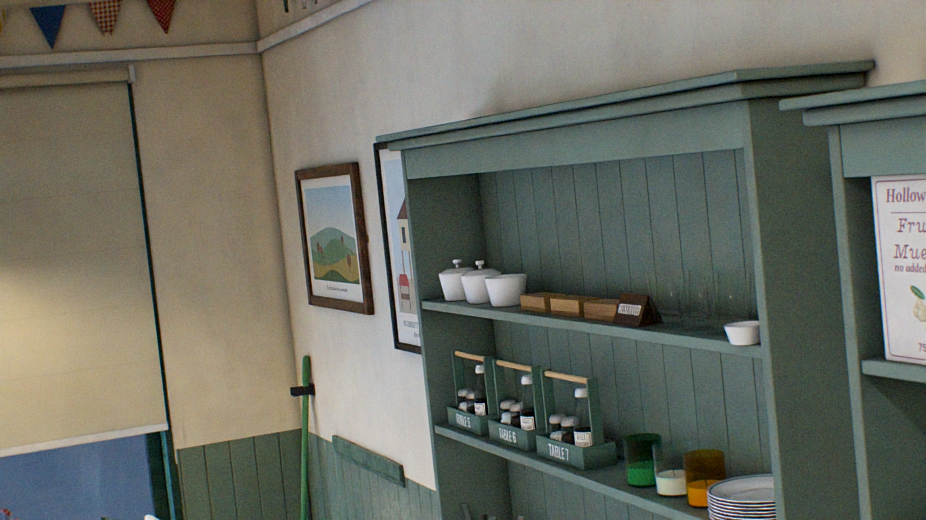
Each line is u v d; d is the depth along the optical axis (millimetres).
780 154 1968
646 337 2294
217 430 4971
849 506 2027
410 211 3231
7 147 4657
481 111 3279
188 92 4907
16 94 4667
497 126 2665
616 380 2783
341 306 4405
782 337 1975
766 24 2216
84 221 4760
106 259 4790
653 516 2709
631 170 2629
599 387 2854
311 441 4997
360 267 4179
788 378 1981
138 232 4833
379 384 4214
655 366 2633
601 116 2286
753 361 2331
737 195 2316
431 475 3888
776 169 1966
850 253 1783
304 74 4546
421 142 3040
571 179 2859
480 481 3314
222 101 4956
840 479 2020
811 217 1991
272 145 5009
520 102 3079
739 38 2288
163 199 4880
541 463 2734
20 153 4674
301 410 5073
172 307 4899
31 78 4642
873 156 1717
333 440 4682
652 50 2543
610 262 2747
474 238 3296
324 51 4323
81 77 4706
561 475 2656
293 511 5088
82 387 4764
